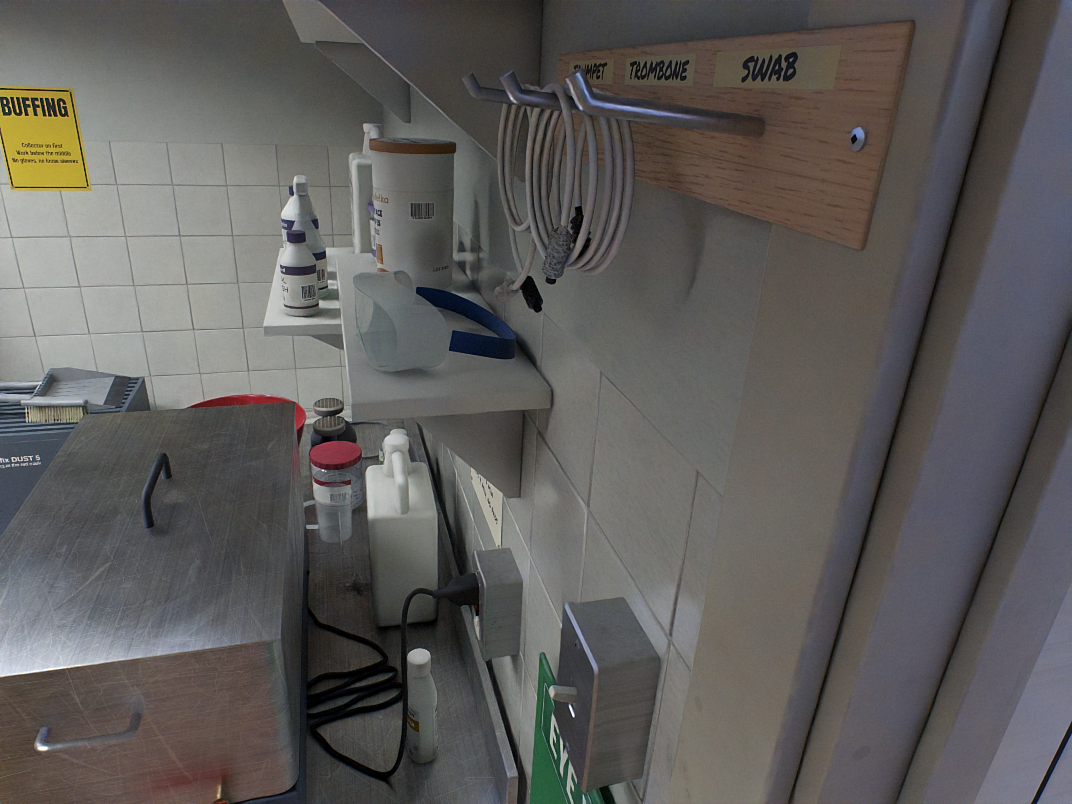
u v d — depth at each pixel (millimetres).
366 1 566
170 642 684
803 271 270
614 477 517
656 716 474
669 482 431
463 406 630
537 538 738
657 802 479
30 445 1869
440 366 687
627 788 533
